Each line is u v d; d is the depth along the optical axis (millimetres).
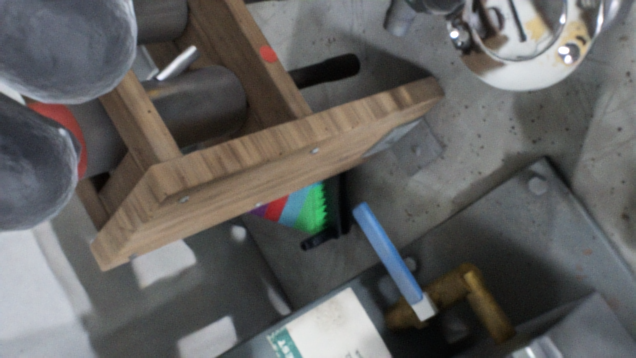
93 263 636
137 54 772
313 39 599
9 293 590
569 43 374
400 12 483
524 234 507
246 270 713
